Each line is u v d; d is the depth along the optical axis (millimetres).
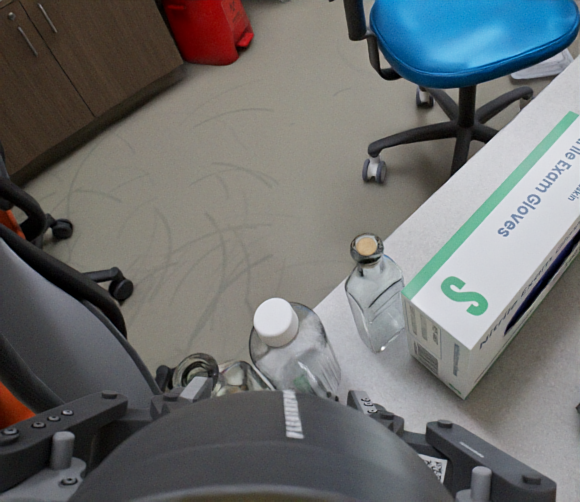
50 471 113
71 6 1706
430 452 157
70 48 1773
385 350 475
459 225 551
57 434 117
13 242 779
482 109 1588
